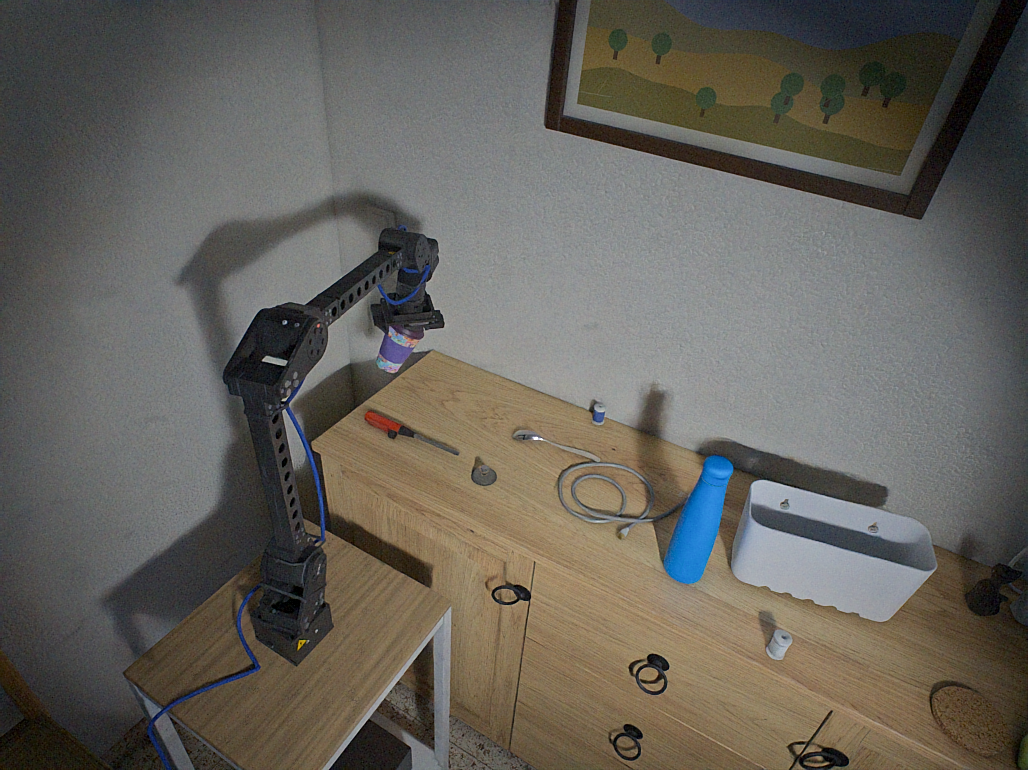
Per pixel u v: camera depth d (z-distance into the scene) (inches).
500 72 48.45
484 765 66.43
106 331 47.77
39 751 48.45
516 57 47.27
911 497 48.64
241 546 69.47
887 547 44.53
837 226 42.08
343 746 39.64
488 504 49.83
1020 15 32.43
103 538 53.84
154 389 53.11
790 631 42.50
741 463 54.75
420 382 61.91
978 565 48.05
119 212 45.54
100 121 42.38
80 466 49.74
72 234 43.31
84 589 53.96
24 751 48.41
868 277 42.65
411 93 53.18
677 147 43.89
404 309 51.75
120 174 44.69
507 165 52.00
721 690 44.13
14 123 38.29
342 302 40.48
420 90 52.62
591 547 47.09
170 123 46.51
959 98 35.18
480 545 49.99
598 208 49.87
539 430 57.32
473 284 59.84
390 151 57.14
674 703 47.48
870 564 40.26
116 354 49.10
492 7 46.36
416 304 51.44
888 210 39.47
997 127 35.63
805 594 43.79
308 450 37.13
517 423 57.90
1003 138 35.73
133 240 47.14
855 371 46.11
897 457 47.67
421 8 49.10
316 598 42.13
